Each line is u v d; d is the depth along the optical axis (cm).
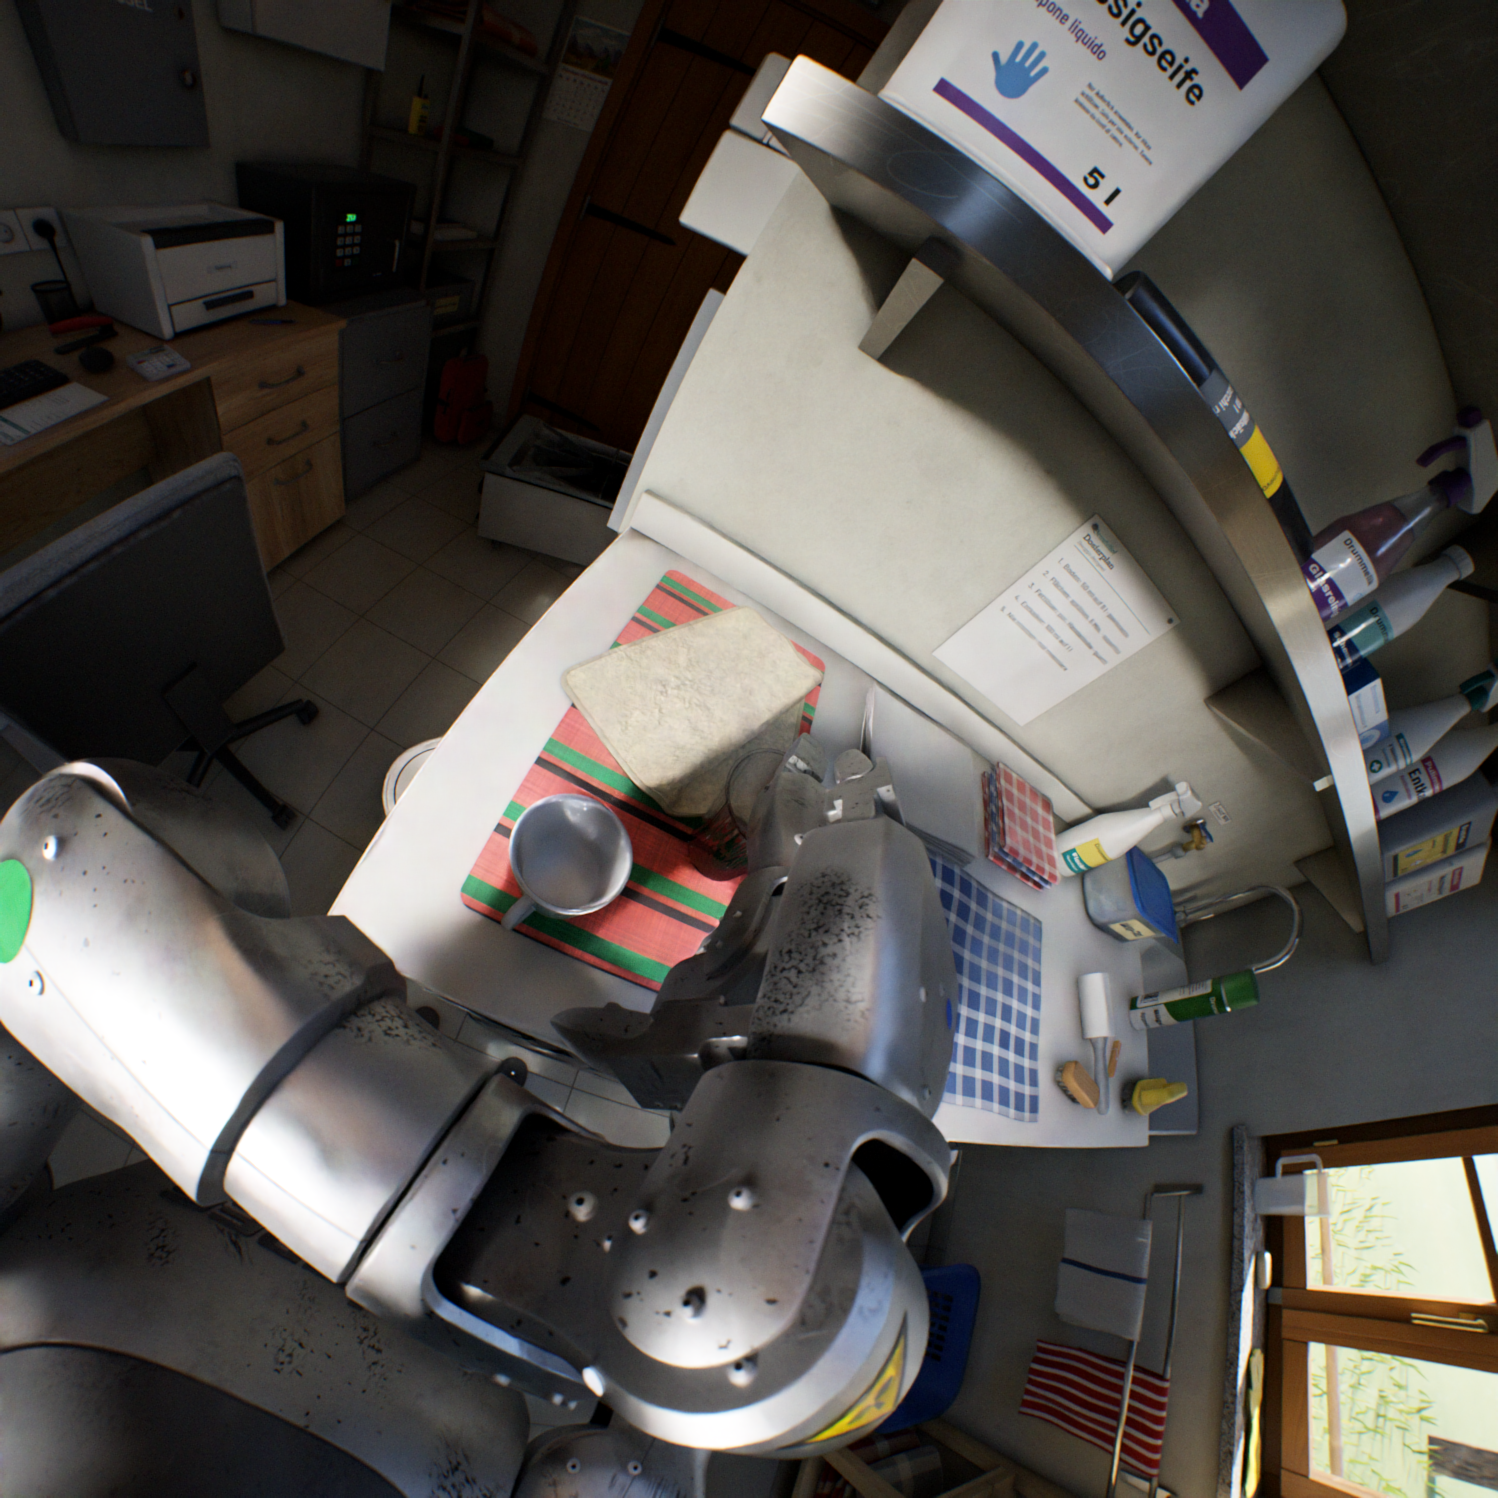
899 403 43.1
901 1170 9.3
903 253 30.7
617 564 56.8
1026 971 61.3
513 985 32.4
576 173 94.9
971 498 49.2
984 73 10.4
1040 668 64.2
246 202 45.6
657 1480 7.8
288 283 66.5
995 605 58.9
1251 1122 66.3
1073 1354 58.2
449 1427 6.8
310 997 6.0
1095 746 72.3
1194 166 10.5
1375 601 27.0
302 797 94.3
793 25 52.2
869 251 31.3
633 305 137.0
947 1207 121.8
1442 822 35.2
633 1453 8.5
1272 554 21.5
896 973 10.0
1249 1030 78.5
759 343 41.0
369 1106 5.9
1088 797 81.9
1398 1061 44.2
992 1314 85.3
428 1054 7.6
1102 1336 60.3
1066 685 64.9
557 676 45.9
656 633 54.2
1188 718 61.8
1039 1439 50.1
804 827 24.8
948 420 43.0
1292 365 23.7
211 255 39.3
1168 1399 39.7
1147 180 12.2
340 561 122.6
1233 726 53.8
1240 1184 58.9
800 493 54.3
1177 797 59.3
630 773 44.9
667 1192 6.4
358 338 87.9
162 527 29.5
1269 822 71.5
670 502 58.1
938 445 45.5
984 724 73.5
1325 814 61.4
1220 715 55.8
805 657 66.1
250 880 8.6
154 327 39.9
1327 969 67.2
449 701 126.2
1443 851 38.2
